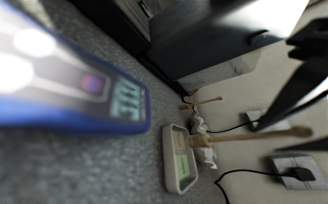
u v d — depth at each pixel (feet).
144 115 0.270
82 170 0.198
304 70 0.213
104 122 0.169
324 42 0.224
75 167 0.191
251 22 0.427
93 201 0.190
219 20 0.411
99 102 0.176
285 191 0.954
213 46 0.533
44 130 0.175
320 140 0.180
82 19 0.345
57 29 0.259
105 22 0.384
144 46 0.505
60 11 0.283
